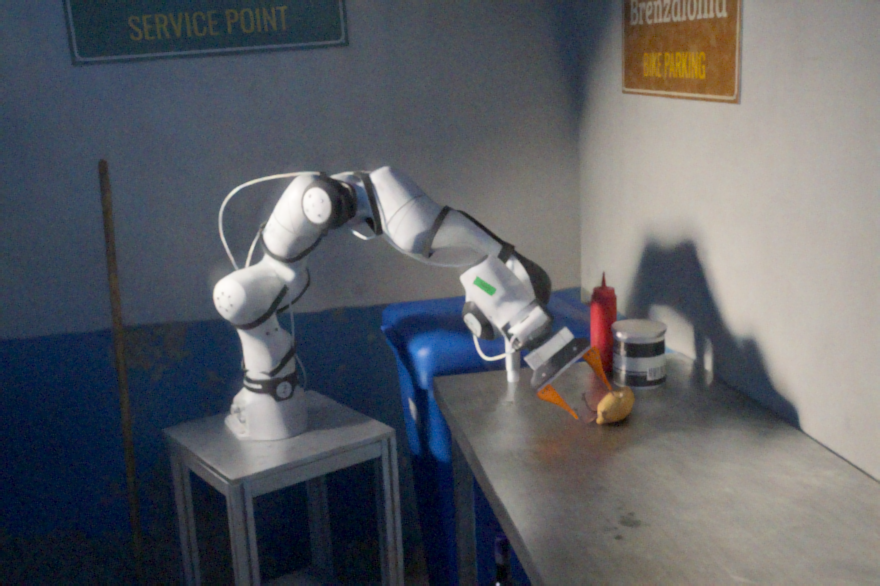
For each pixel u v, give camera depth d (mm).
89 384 2596
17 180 2454
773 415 1701
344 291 2668
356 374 2725
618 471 1500
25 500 2631
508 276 1729
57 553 2679
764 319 1740
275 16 2478
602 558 1240
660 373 1871
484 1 2569
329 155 2581
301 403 2216
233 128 2522
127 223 2525
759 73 1682
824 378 1561
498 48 2602
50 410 2592
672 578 1184
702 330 2004
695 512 1353
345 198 1878
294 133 2553
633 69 2245
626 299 2433
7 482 2612
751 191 1747
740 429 1645
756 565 1205
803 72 1545
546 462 1547
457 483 2014
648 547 1262
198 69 2475
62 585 2701
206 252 2577
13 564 2663
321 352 2693
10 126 2424
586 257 2723
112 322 2475
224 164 2537
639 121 2246
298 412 2196
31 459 2611
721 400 1787
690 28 1928
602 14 2428
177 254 2565
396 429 2782
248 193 2564
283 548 2797
